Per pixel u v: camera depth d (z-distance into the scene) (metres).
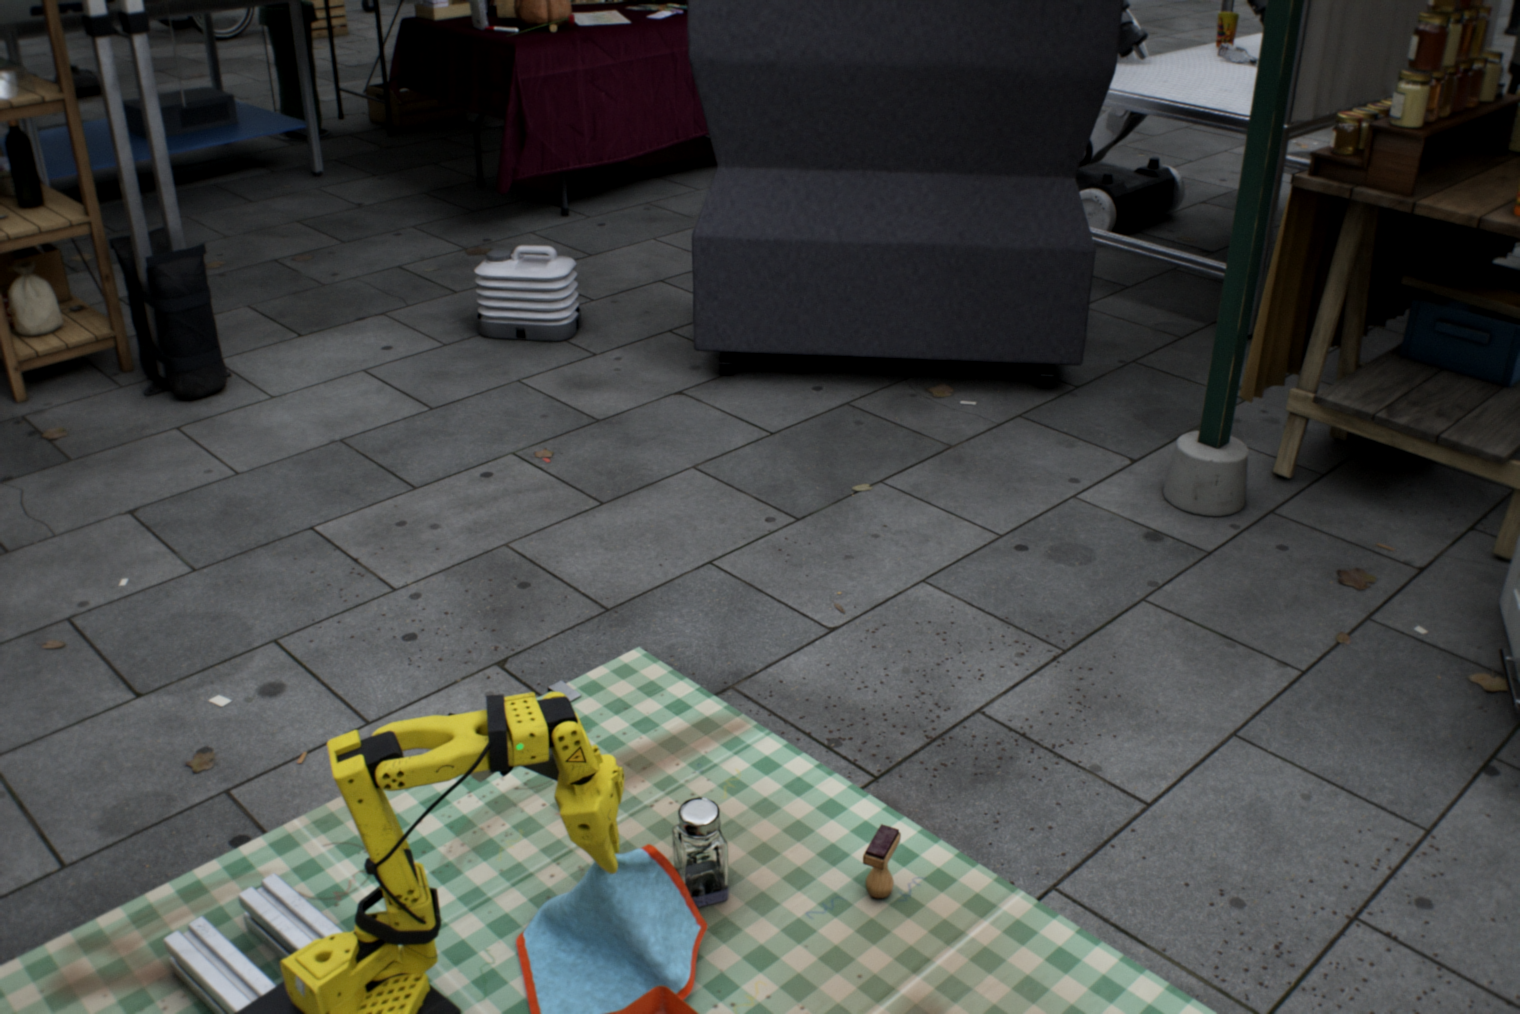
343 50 8.982
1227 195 6.086
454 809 1.418
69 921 2.229
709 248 3.983
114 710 2.733
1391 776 2.587
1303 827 2.463
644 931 1.185
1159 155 6.691
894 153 3.869
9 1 5.552
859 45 3.680
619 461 3.726
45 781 2.538
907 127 3.814
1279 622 3.055
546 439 3.841
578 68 5.358
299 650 2.928
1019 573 3.232
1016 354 4.064
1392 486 3.637
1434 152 3.497
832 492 3.579
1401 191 3.129
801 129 3.842
